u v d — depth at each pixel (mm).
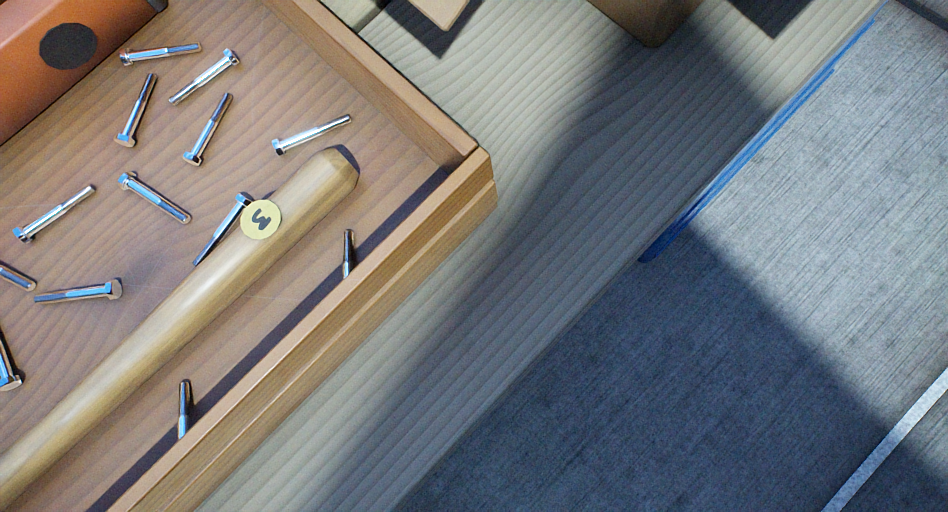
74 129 424
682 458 760
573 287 383
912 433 747
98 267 399
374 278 324
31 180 417
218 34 432
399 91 338
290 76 420
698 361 784
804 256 804
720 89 406
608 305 809
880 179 819
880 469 741
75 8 396
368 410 376
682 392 777
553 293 384
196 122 418
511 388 389
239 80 422
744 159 783
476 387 374
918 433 746
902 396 756
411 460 368
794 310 789
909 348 768
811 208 817
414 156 400
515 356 377
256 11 434
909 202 809
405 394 377
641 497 753
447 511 767
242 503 370
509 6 432
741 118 400
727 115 401
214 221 400
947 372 762
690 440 764
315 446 374
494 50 425
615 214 392
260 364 309
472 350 379
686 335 793
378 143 404
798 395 766
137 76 429
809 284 795
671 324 797
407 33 434
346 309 325
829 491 739
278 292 386
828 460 746
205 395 375
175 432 371
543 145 407
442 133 330
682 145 399
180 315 358
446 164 374
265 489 371
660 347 792
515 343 378
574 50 420
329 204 379
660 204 391
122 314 391
